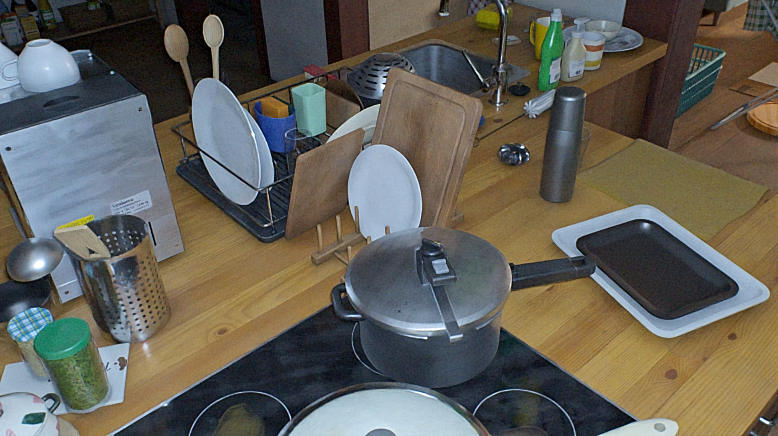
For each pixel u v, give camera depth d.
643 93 2.246
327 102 1.490
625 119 2.235
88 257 0.975
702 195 1.404
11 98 1.088
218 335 1.094
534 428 0.921
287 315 1.130
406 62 1.543
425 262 0.912
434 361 0.936
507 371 1.008
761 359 1.024
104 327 1.065
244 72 4.342
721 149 3.361
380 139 1.285
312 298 1.164
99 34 5.025
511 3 2.527
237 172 1.338
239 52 4.644
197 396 0.982
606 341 1.063
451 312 0.896
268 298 1.167
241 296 1.173
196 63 4.492
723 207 1.364
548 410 0.946
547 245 1.275
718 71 3.828
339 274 1.217
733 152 3.333
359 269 0.996
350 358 1.037
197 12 4.901
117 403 0.980
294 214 1.244
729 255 1.237
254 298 1.168
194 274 1.226
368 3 3.587
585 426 0.922
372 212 1.271
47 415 0.861
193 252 1.282
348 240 1.269
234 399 0.976
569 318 1.108
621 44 2.122
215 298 1.170
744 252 1.243
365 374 1.009
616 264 1.214
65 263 1.121
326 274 1.218
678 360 1.026
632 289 1.135
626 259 1.226
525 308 1.131
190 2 4.832
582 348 1.052
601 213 1.359
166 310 1.112
